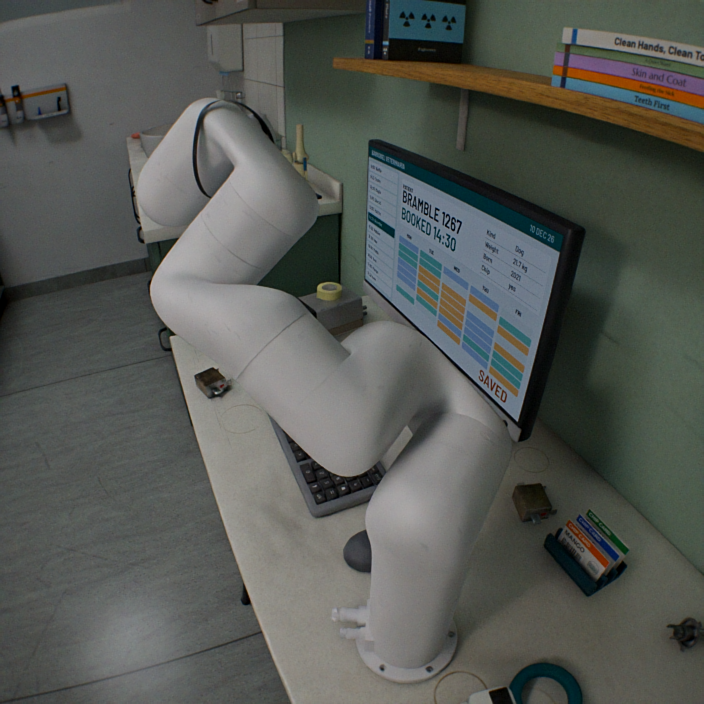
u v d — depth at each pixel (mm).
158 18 2345
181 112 2713
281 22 1610
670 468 685
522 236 622
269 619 598
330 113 1476
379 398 397
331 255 1648
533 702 512
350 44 1248
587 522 663
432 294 860
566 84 447
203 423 897
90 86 2387
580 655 559
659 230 616
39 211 2621
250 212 405
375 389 399
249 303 383
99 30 2235
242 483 786
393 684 534
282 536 707
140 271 3127
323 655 562
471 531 390
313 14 1195
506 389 732
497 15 756
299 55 1587
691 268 586
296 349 383
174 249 440
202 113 429
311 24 1437
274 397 388
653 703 494
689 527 666
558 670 526
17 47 2066
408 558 392
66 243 2804
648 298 662
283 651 563
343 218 1579
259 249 425
